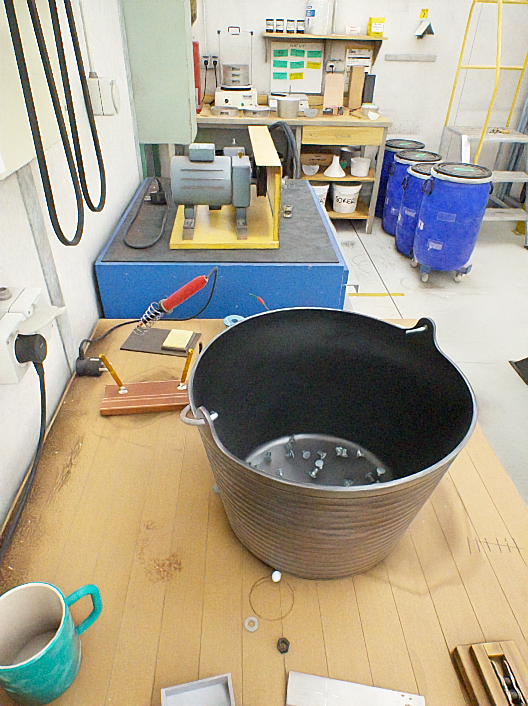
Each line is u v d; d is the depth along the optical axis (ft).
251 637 1.756
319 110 12.398
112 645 1.720
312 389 2.466
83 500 2.227
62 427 2.613
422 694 1.622
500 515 2.224
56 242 2.856
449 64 12.701
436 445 1.987
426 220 9.972
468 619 1.831
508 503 2.280
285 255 3.629
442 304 9.839
